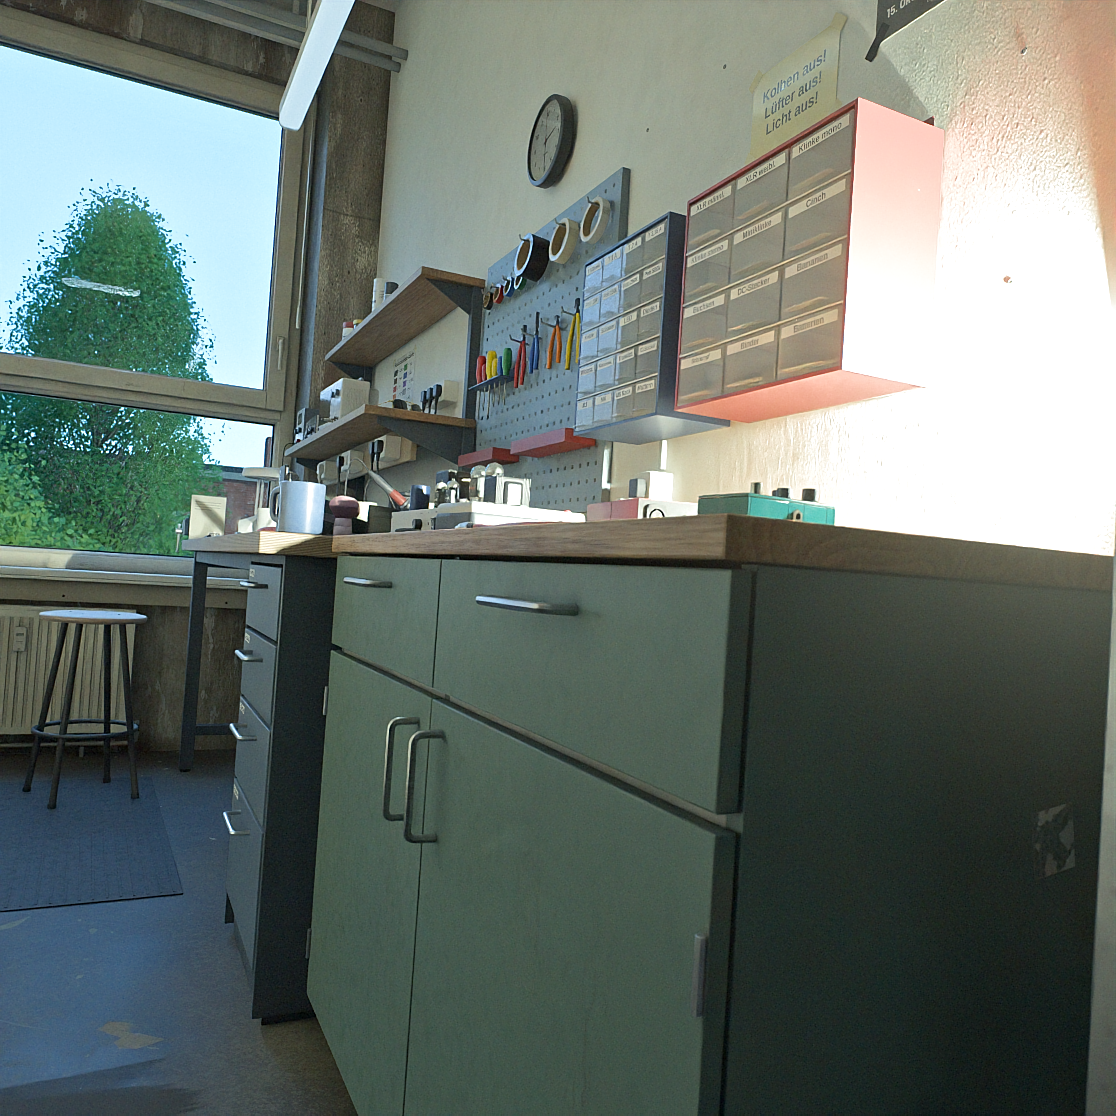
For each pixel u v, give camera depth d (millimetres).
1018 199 1083
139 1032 1603
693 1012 575
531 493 2260
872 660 634
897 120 1152
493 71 2797
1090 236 998
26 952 1887
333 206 3906
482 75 2889
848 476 1306
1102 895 514
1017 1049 705
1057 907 725
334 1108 1418
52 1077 1451
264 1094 1443
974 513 1109
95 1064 1495
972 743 679
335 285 3913
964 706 675
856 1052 631
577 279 2108
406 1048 1095
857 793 629
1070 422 1004
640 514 1009
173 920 2100
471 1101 903
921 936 658
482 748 942
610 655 714
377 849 1267
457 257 2989
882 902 640
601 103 2108
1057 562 715
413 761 1038
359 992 1299
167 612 3882
